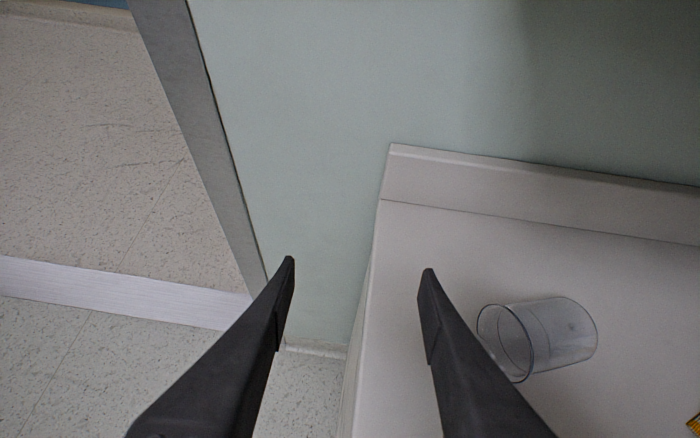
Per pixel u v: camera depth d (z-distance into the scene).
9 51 2.139
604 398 0.349
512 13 0.291
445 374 0.121
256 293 0.869
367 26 0.316
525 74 0.332
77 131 1.776
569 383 0.356
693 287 0.432
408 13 0.303
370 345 0.365
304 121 0.415
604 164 0.405
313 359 1.207
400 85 0.359
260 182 0.521
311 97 0.386
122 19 2.279
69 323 1.224
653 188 0.401
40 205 1.502
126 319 1.244
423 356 0.362
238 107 0.412
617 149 0.386
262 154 0.471
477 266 0.429
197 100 0.403
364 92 0.372
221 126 0.435
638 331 0.393
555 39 0.303
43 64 2.085
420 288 0.167
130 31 2.338
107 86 2.003
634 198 0.412
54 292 1.283
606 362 0.370
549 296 0.411
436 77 0.347
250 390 0.105
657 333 0.393
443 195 0.455
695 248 0.467
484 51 0.320
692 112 0.339
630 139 0.373
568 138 0.383
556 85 0.336
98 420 1.063
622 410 0.344
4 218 1.453
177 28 0.336
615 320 0.399
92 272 1.338
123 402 1.095
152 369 1.155
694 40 0.289
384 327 0.377
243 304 1.303
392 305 0.392
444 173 0.422
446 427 0.115
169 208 1.536
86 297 1.280
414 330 0.377
